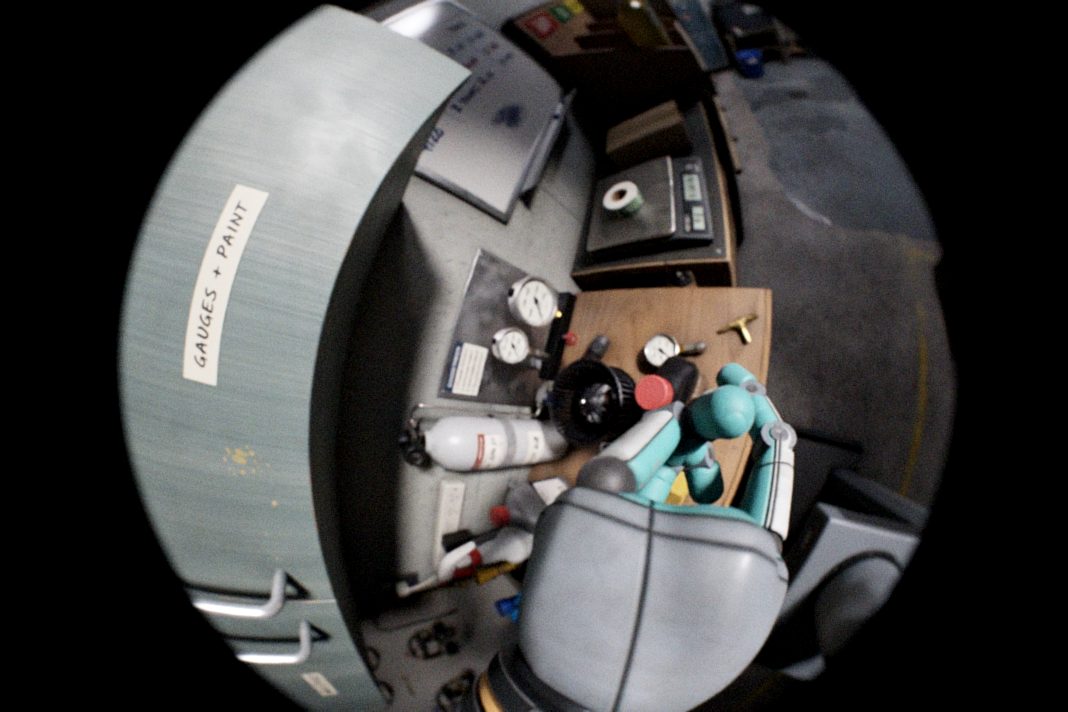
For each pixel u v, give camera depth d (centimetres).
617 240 45.5
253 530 5.5
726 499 27.8
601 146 62.9
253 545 5.2
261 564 5.1
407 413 39.1
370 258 24.3
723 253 32.3
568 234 60.1
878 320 35.5
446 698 37.5
